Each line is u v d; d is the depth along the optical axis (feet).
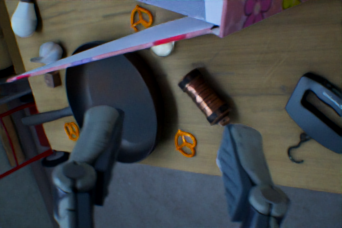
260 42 2.084
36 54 3.362
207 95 2.293
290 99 2.029
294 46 1.978
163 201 7.909
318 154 2.113
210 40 2.267
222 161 0.505
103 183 0.409
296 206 6.025
